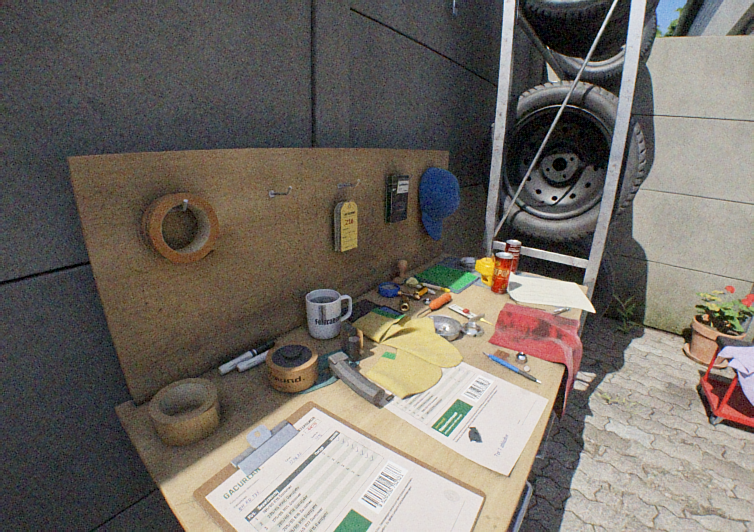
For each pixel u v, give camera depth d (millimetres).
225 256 601
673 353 2073
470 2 1284
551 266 2820
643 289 2392
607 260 1852
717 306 1925
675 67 1911
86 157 392
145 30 463
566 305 927
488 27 1477
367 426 510
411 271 1176
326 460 443
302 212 730
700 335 1917
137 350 501
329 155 755
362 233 919
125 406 512
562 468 1289
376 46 901
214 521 350
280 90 696
